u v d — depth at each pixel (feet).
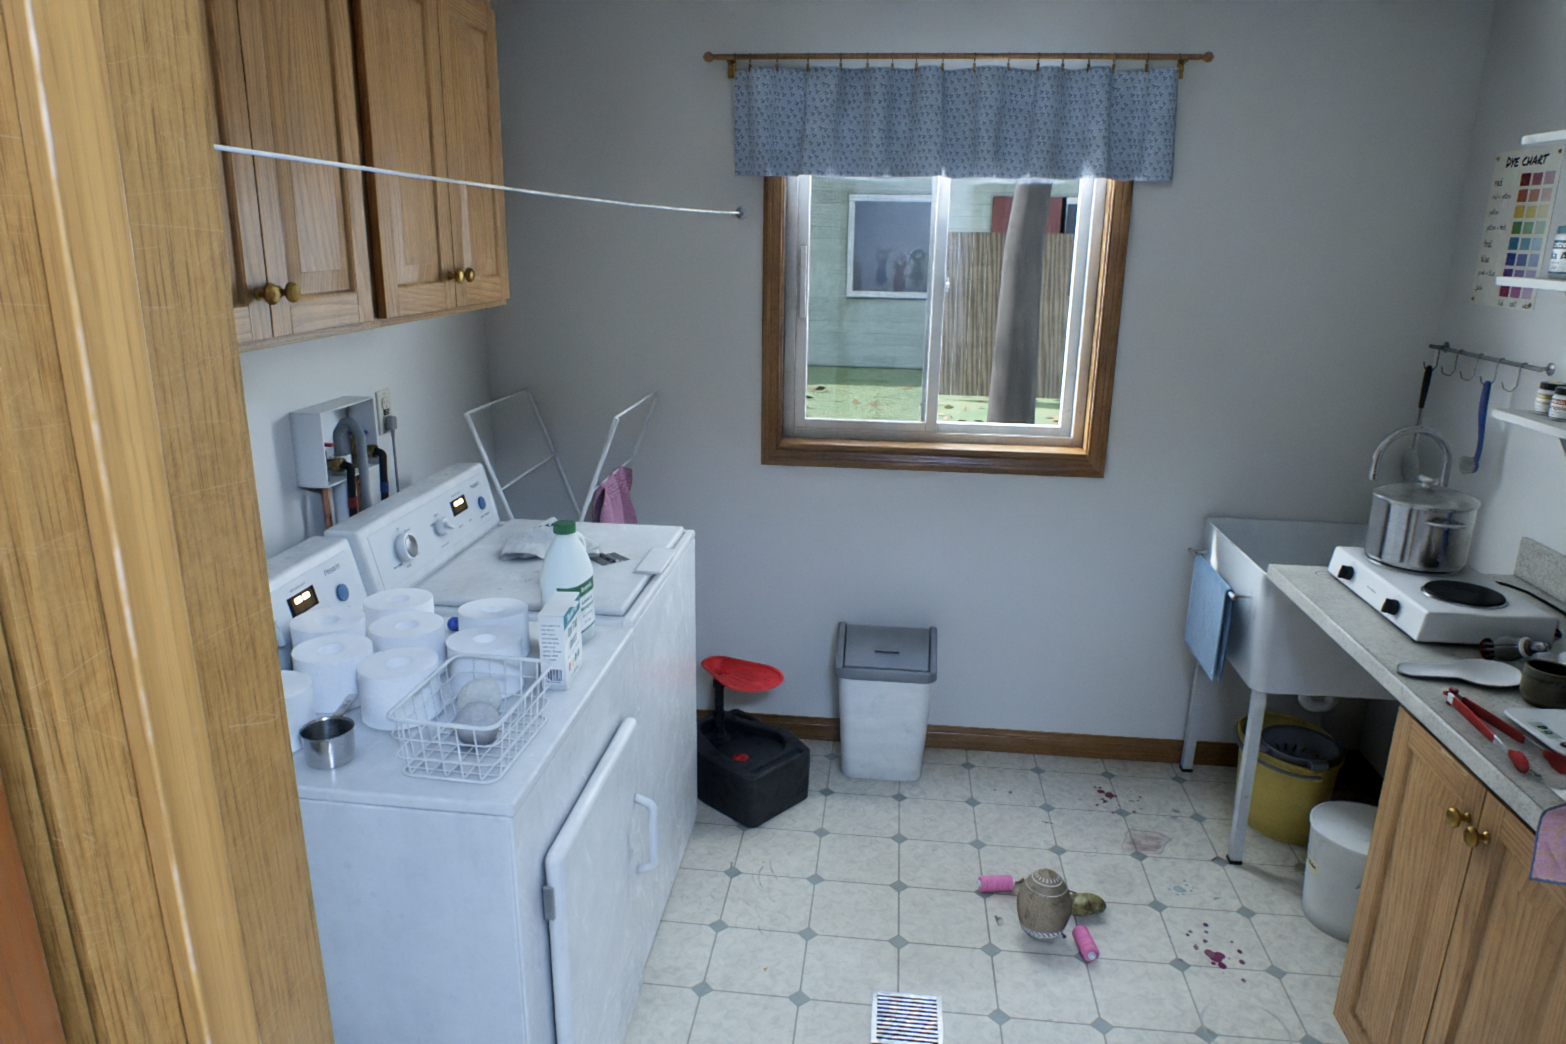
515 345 10.752
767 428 10.625
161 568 1.241
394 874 4.876
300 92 5.506
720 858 9.340
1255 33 9.121
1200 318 9.860
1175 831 9.839
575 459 11.023
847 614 11.143
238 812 1.473
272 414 7.069
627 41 9.784
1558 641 6.802
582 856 5.499
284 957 1.604
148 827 1.272
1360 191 9.376
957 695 11.253
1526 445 8.186
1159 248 9.729
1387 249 9.485
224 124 4.899
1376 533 7.576
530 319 10.656
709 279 10.322
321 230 5.786
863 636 10.479
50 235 1.069
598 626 6.831
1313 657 8.687
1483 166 8.945
